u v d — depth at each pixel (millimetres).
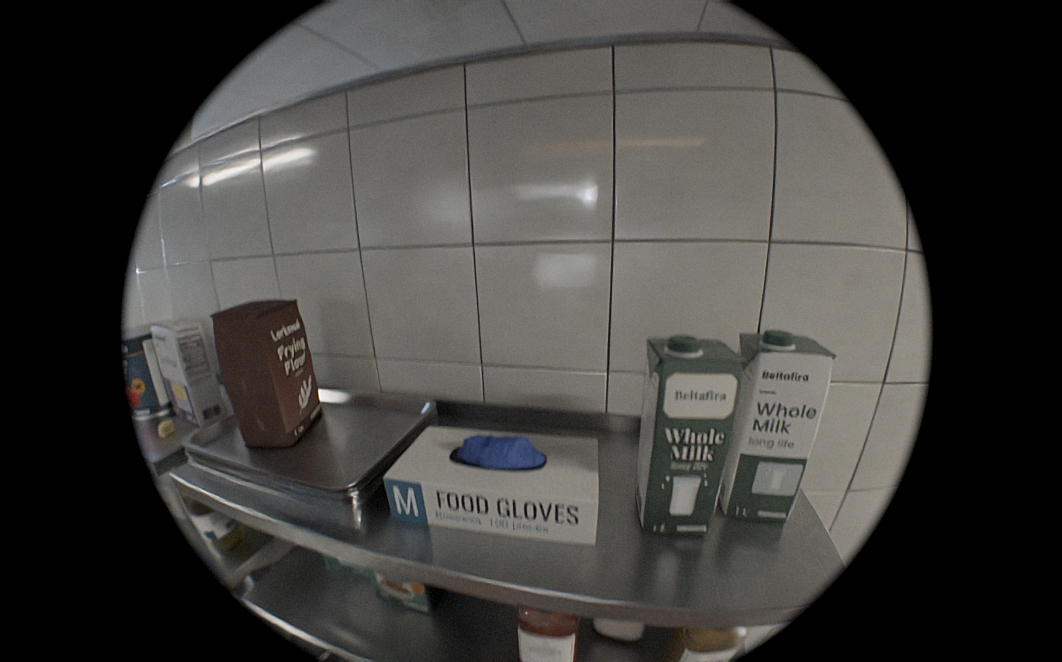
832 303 426
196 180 617
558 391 555
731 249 441
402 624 495
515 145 468
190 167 614
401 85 477
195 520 548
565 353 534
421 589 494
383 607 524
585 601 274
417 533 348
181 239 670
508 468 363
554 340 532
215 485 402
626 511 373
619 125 431
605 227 471
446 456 390
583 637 475
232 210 612
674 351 297
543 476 352
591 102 430
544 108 445
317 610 503
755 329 460
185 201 640
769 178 406
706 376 284
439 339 579
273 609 485
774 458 318
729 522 344
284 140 545
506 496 331
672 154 426
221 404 584
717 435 297
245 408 422
